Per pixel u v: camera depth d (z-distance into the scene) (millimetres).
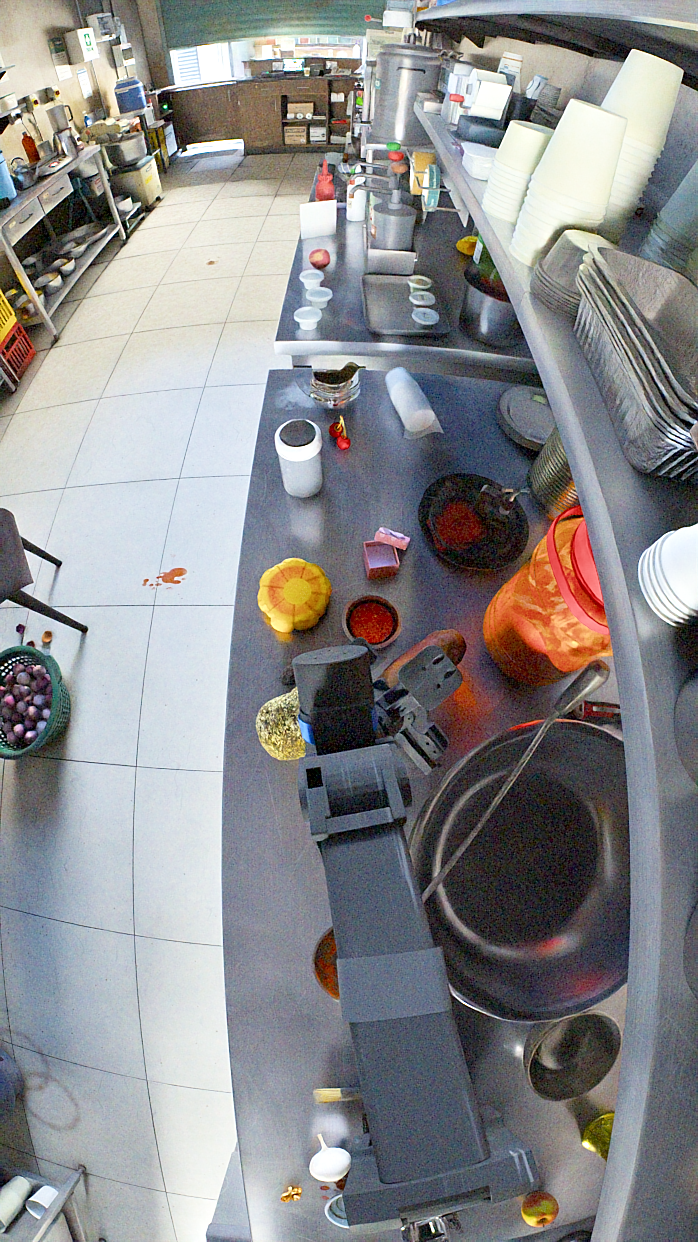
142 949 1136
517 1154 105
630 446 248
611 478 256
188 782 1327
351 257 967
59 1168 757
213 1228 348
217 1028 1071
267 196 2734
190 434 1763
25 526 1579
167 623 1488
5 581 1056
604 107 218
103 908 1166
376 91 736
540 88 469
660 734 205
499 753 507
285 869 522
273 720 506
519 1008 349
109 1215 701
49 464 1686
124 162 2153
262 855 525
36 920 1118
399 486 711
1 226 1220
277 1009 459
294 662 328
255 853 525
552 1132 398
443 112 612
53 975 1060
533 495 712
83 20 1163
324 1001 467
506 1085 430
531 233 316
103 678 1409
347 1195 97
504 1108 416
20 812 1232
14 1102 777
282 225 2504
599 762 493
